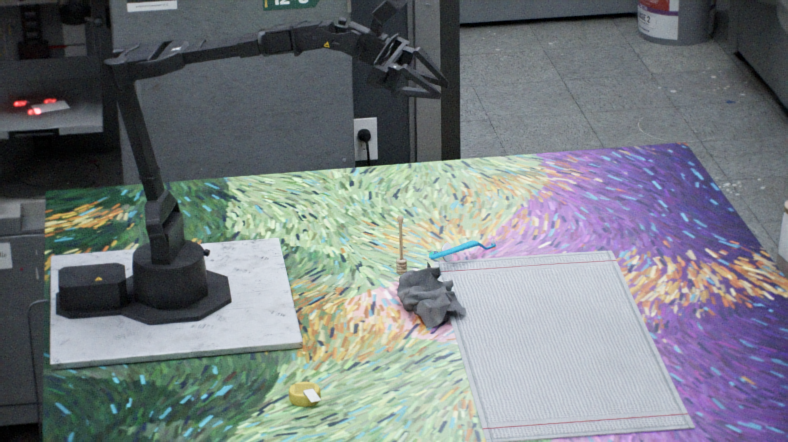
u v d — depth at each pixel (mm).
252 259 3698
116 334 3442
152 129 4496
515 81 6890
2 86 4732
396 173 4078
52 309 3531
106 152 4866
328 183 4039
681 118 6558
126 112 3417
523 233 3810
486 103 6710
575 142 6392
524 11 7386
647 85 6832
